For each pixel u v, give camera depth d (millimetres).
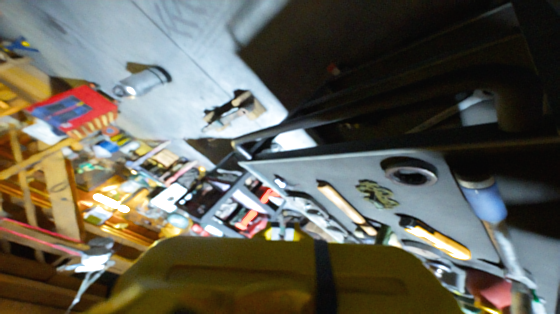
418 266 130
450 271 524
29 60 2955
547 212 239
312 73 1035
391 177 292
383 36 758
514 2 420
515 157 199
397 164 270
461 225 346
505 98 157
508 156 202
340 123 687
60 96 2387
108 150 4862
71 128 2427
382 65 694
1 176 3501
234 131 2014
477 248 388
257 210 1976
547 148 179
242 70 1243
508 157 203
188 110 2082
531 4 367
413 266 130
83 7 1423
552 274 347
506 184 232
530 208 246
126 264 4448
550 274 350
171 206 3658
